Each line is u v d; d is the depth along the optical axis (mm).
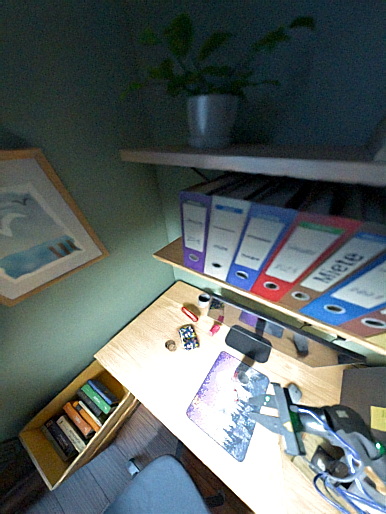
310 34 285
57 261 532
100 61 390
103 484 925
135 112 506
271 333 687
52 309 621
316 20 273
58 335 707
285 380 779
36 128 364
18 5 279
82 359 932
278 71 331
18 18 284
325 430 345
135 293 1026
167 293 1207
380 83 282
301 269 321
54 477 659
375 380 630
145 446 1035
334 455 590
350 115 323
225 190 341
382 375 619
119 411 840
